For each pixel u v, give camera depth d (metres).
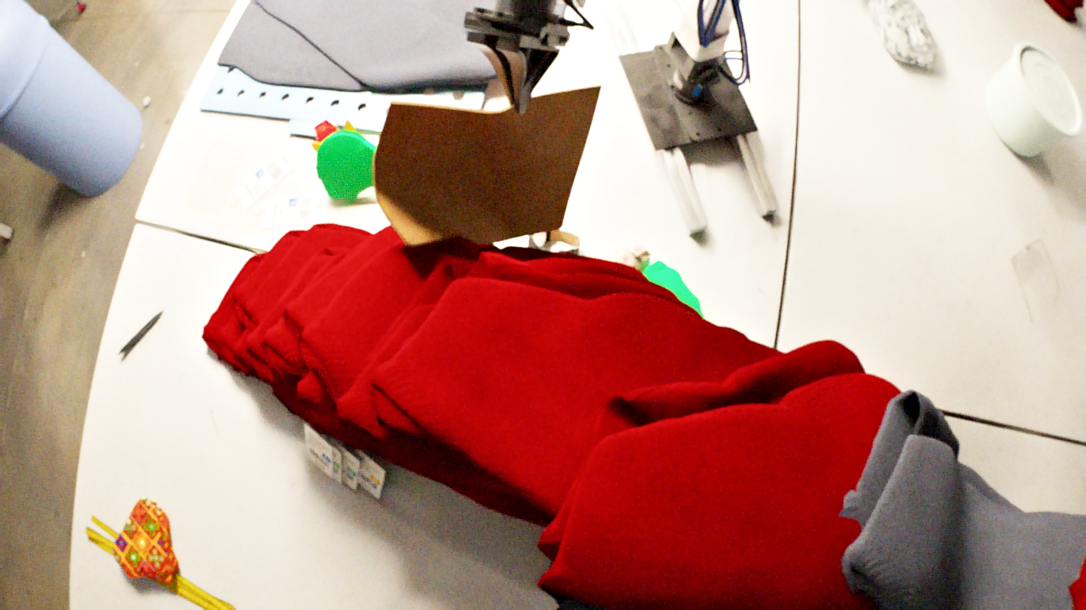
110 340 0.874
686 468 0.433
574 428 0.492
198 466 0.834
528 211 0.754
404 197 0.635
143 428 0.843
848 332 0.892
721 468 0.432
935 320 0.898
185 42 2.045
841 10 1.035
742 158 0.929
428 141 0.594
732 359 0.526
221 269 0.903
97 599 0.767
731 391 0.472
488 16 0.472
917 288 0.910
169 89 1.993
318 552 0.813
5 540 1.567
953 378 0.877
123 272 0.901
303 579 0.802
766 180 0.911
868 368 0.880
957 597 0.524
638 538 0.418
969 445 0.851
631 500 0.428
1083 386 0.872
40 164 1.528
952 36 1.041
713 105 0.921
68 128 1.500
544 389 0.517
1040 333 0.895
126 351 0.870
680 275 0.889
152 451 0.835
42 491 1.633
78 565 0.779
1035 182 0.967
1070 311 0.906
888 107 0.986
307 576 0.803
